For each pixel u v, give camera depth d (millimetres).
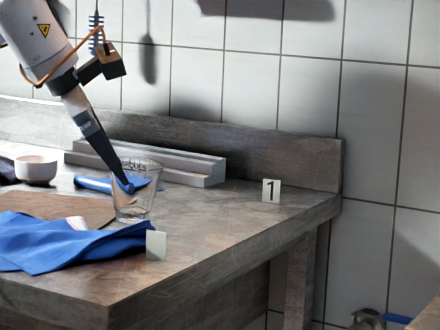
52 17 1202
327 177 1560
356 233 1574
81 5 1807
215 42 1660
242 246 1250
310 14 1553
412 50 1470
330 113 1563
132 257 1152
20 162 1514
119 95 1794
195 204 1444
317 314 1641
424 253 1515
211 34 1661
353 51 1523
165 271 1102
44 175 1520
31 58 1192
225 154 1660
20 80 1924
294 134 1580
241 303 1502
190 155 1627
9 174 1549
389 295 1561
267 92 1620
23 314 1045
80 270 1093
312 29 1555
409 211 1517
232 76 1653
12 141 1935
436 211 1493
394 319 1487
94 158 1693
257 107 1636
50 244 1148
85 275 1075
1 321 1116
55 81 1220
